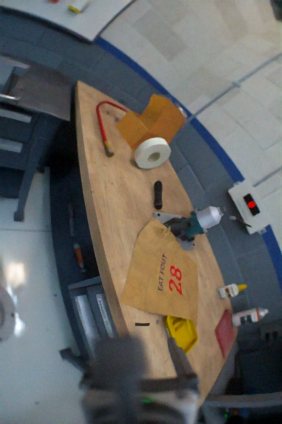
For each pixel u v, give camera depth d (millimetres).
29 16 227
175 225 455
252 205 581
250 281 580
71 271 879
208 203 788
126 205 437
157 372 217
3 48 325
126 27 477
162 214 528
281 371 283
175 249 464
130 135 650
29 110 384
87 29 429
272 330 402
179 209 686
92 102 670
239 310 584
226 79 679
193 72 847
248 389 237
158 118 567
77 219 1107
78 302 406
